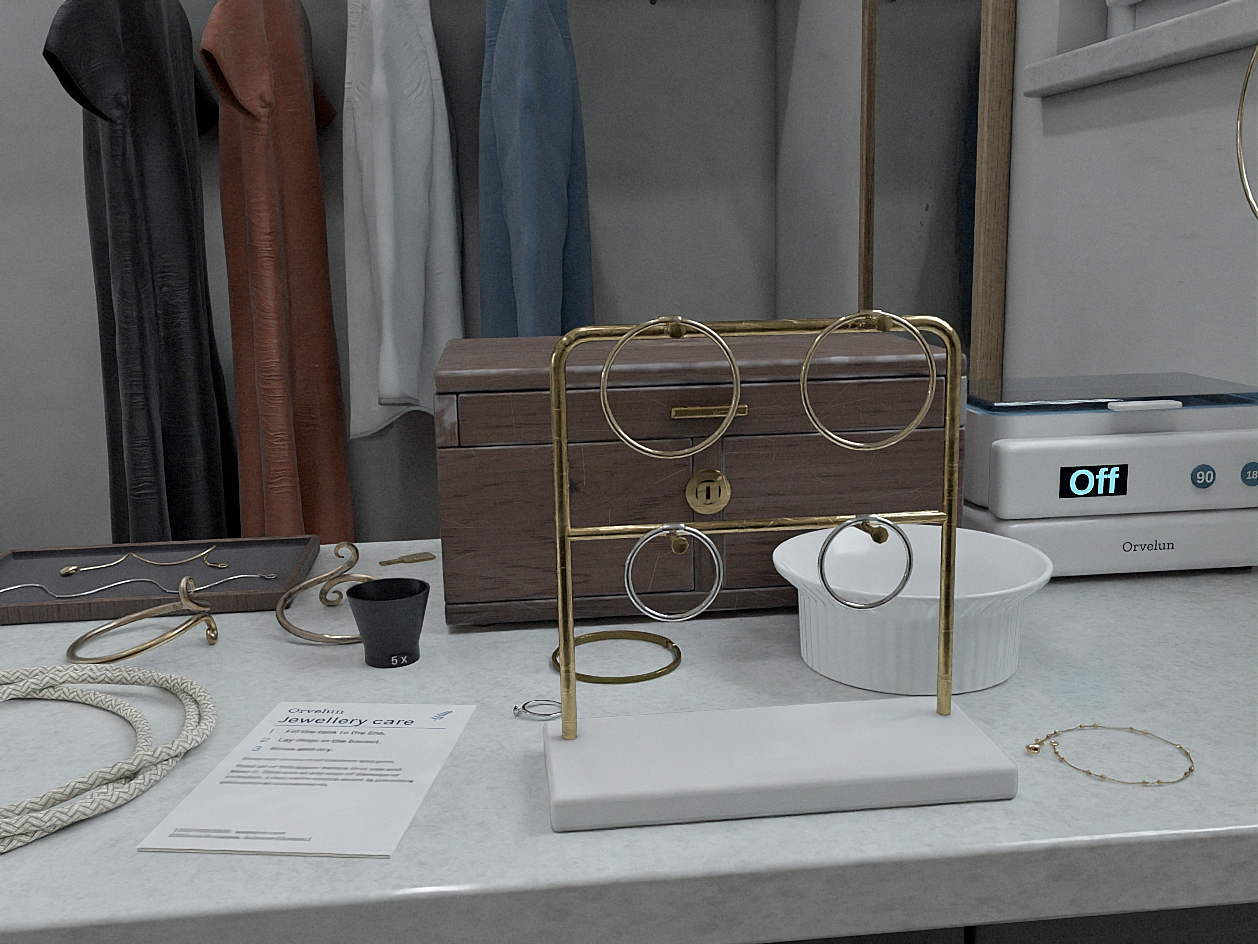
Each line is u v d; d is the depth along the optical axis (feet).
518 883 1.276
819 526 1.503
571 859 1.319
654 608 2.093
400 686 1.836
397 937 1.268
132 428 5.526
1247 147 2.710
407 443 7.280
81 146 6.770
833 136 5.958
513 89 5.284
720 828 1.379
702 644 1.991
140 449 5.530
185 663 1.959
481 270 5.669
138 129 5.532
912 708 1.592
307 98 5.700
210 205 6.903
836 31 5.832
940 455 2.097
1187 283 2.967
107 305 5.728
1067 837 1.342
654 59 7.017
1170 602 2.153
